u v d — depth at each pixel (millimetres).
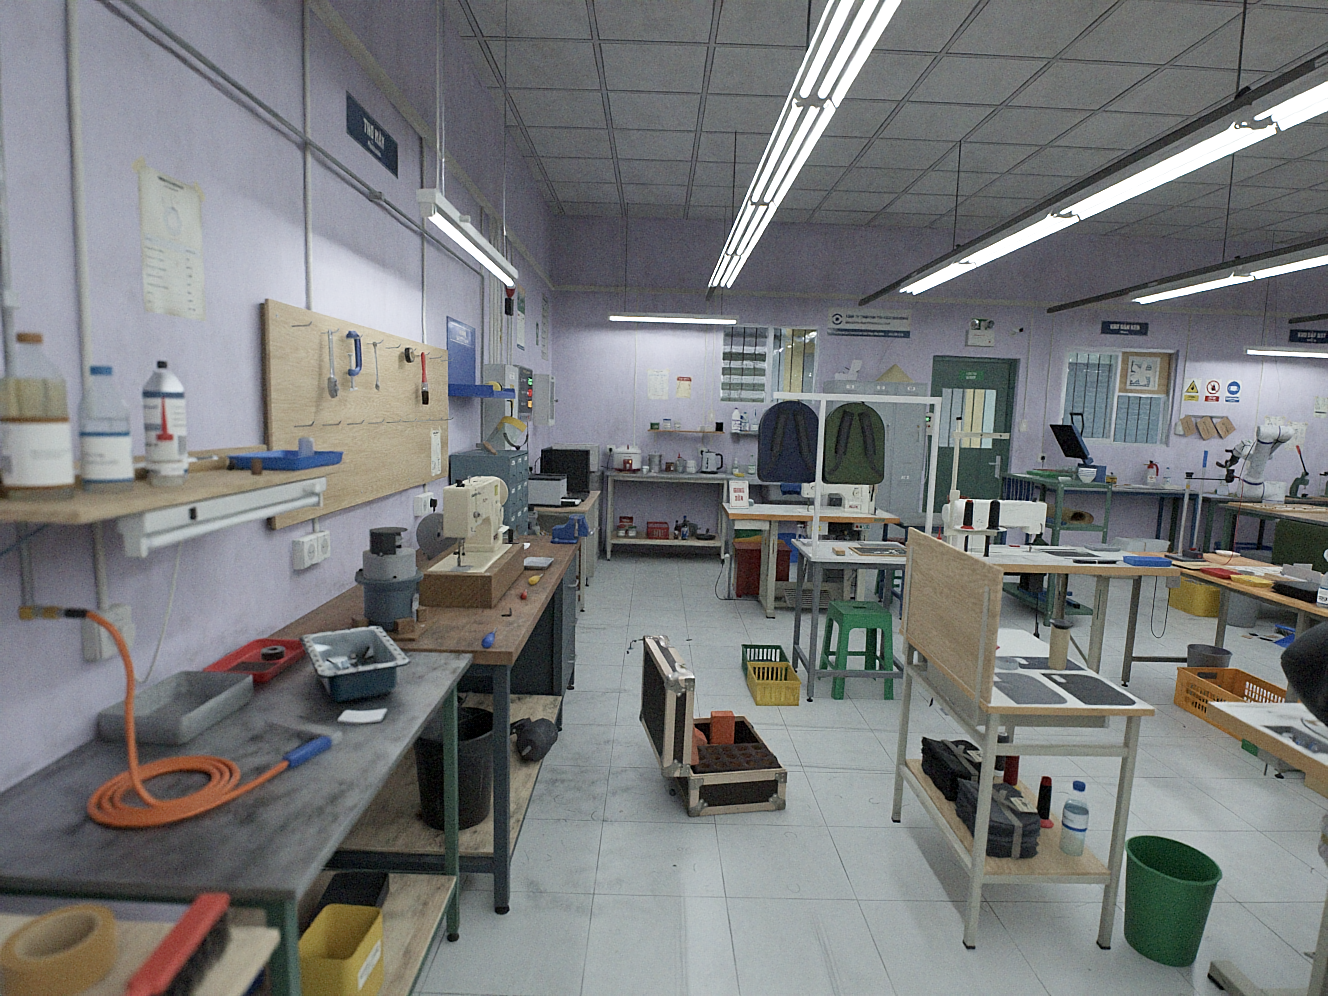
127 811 1116
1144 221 6641
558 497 5159
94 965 812
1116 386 7398
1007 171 5469
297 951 1043
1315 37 3371
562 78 4167
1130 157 3045
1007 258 7203
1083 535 7554
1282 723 1698
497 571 2432
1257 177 5329
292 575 2148
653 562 7045
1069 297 7251
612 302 7252
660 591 5918
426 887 1885
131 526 1095
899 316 7271
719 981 1854
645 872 2295
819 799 2767
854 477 3599
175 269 1574
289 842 1070
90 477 1113
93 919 858
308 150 2124
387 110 2765
